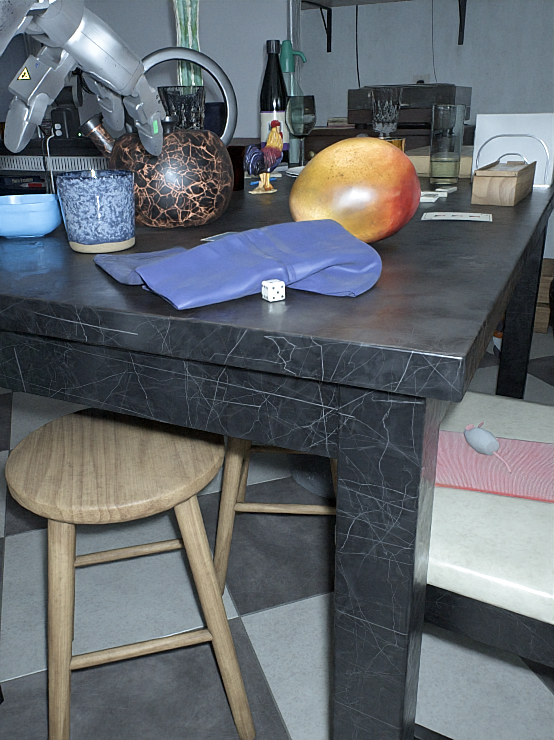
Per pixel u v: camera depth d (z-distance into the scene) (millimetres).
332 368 467
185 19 1237
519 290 1645
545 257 2915
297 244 590
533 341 2588
